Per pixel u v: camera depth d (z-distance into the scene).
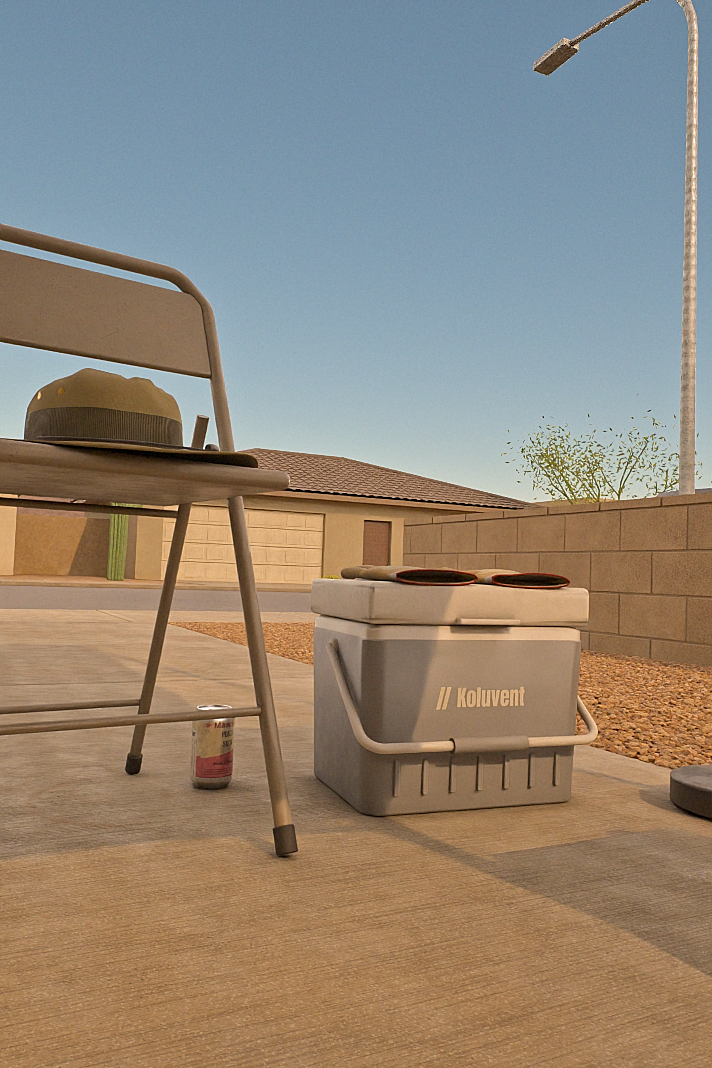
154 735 1.658
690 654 3.583
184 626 4.794
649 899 0.886
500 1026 0.624
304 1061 0.570
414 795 1.168
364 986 0.677
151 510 1.205
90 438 0.847
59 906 0.814
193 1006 0.637
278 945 0.746
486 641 1.209
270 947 0.741
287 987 0.671
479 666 1.205
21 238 1.128
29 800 1.174
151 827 1.071
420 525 5.711
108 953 0.719
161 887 0.872
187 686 2.363
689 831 1.136
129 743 1.575
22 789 1.229
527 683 1.233
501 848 1.037
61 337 1.097
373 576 1.277
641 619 3.846
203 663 2.953
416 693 1.169
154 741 1.601
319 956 0.727
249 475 0.909
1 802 1.159
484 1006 0.652
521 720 1.230
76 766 1.381
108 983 0.667
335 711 1.268
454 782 1.184
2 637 3.695
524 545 4.661
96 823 1.080
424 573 1.220
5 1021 0.607
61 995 0.646
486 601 1.209
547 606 1.247
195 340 1.224
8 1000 0.636
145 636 4.015
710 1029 0.630
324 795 1.255
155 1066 0.559
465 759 1.196
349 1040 0.598
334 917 0.811
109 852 0.972
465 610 1.197
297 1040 0.596
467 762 1.197
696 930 0.810
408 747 1.130
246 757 1.492
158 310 1.209
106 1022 0.610
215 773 1.262
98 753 1.482
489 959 0.733
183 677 2.555
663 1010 0.656
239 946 0.741
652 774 1.470
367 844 1.034
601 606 4.087
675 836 1.111
